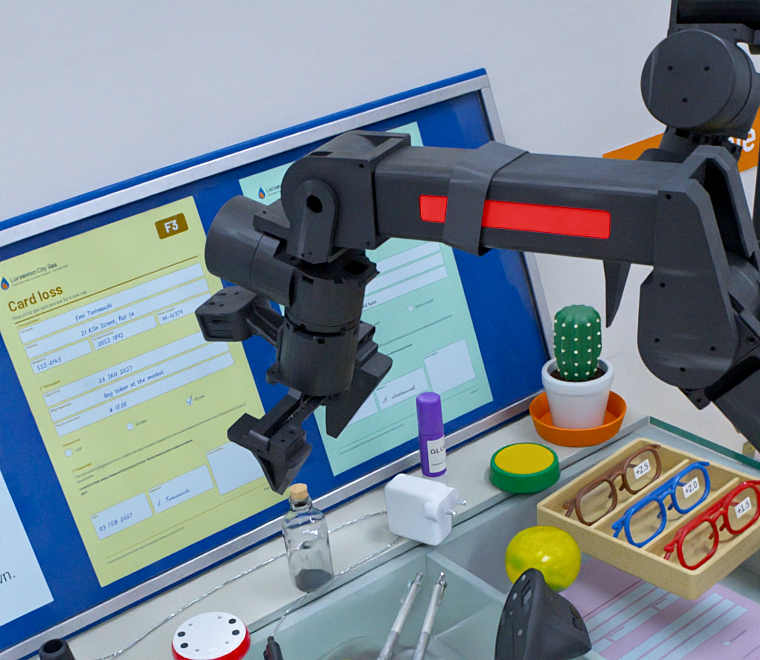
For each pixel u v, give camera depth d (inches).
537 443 43.94
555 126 47.80
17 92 35.03
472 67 44.14
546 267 51.07
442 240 27.42
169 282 39.26
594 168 25.22
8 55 34.38
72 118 36.36
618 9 46.94
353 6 40.14
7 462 37.53
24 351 37.23
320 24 39.74
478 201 26.12
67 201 37.20
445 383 45.32
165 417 39.91
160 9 36.36
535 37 45.19
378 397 43.93
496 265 45.72
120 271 38.37
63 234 37.30
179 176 38.48
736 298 24.44
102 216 37.82
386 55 41.77
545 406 46.96
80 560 39.22
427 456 43.02
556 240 25.71
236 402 41.12
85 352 38.21
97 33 35.59
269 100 39.96
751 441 25.83
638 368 57.77
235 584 40.63
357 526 42.50
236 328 33.31
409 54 42.30
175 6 36.59
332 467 43.40
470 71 43.96
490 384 46.41
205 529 41.26
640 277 54.90
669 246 23.66
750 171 56.19
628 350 56.72
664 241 23.66
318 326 31.16
